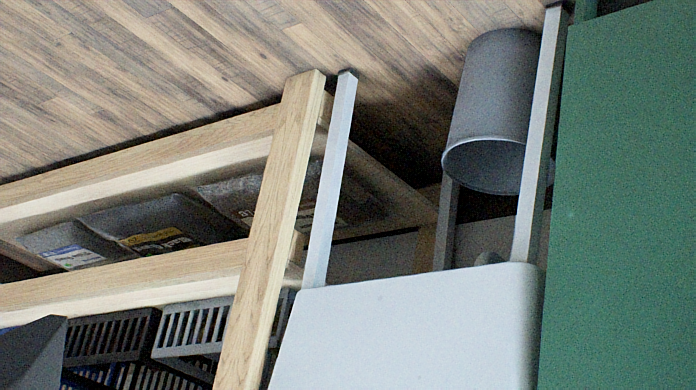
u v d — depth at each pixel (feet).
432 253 7.854
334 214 6.389
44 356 0.271
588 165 5.025
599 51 5.330
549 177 6.114
